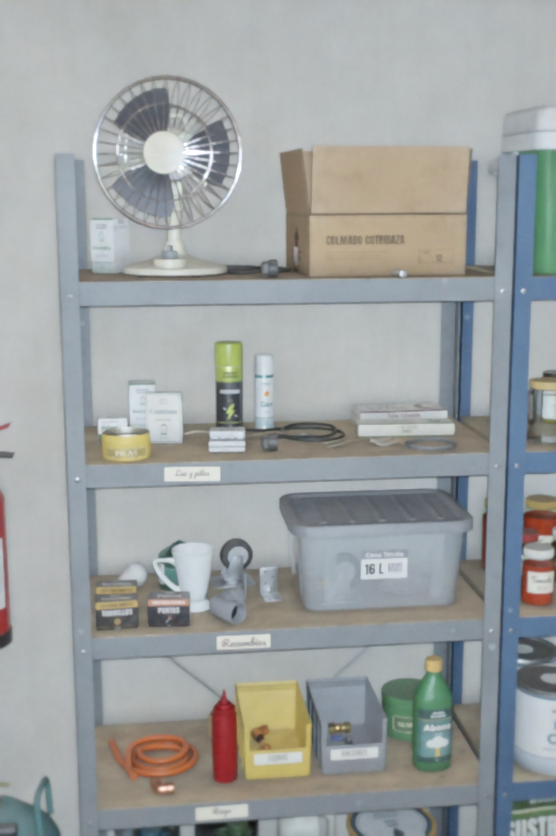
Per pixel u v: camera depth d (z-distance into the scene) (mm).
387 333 2678
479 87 2598
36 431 2617
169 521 2697
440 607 2479
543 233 2349
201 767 2559
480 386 2732
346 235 2282
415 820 2788
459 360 2695
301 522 2428
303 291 2233
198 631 2345
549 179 2322
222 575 2645
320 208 2261
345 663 2821
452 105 2598
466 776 2517
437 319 2687
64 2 2452
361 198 2270
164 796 2436
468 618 2414
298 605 2493
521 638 2809
